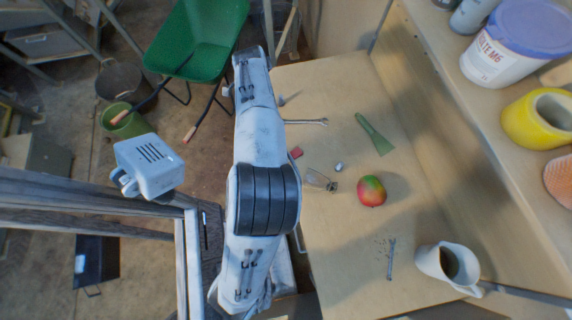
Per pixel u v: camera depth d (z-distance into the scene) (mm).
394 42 874
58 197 374
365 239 788
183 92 2143
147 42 2389
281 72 1062
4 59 2366
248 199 263
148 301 1532
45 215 505
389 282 739
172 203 581
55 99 2162
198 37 1903
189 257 634
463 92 452
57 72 2281
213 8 1810
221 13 1811
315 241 791
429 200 828
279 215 276
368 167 881
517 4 397
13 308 1547
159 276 1584
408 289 730
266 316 1221
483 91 451
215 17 1831
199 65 1826
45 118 2080
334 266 761
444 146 736
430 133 786
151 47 1594
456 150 693
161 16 2523
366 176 807
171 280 1573
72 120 2071
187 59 1832
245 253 319
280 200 274
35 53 1905
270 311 1294
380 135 916
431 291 726
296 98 1007
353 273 751
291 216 281
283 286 1383
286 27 1689
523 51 363
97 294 1451
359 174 872
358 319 706
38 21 1723
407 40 801
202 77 1782
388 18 879
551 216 363
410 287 732
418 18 528
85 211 448
